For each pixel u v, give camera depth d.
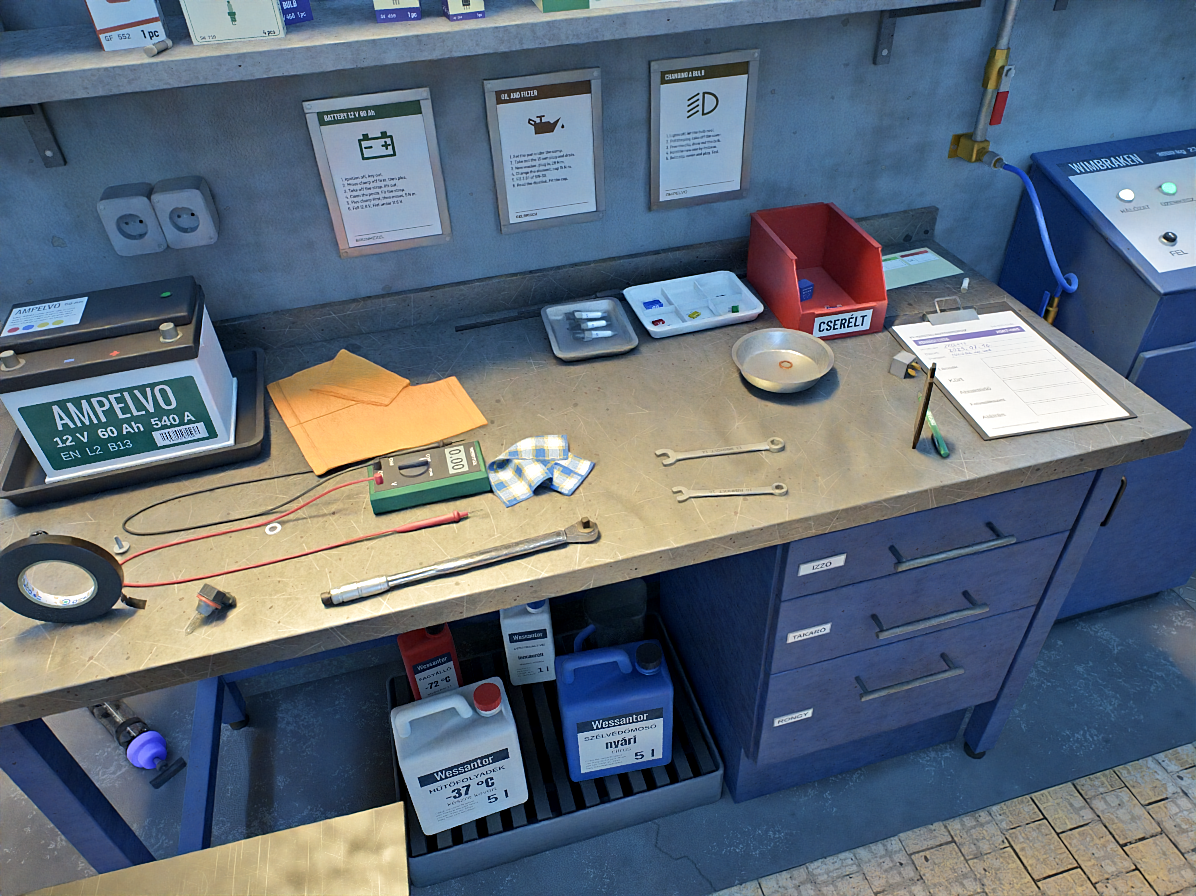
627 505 1.060
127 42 0.942
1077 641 1.935
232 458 1.144
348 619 0.933
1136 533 1.749
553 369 1.308
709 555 1.028
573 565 0.984
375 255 1.355
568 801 1.565
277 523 1.059
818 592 1.216
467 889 1.555
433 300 1.409
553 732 1.678
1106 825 1.604
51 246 1.217
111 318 1.090
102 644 0.919
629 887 1.547
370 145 1.246
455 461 1.085
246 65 0.924
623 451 1.144
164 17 1.067
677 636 1.850
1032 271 1.623
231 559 1.012
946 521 1.190
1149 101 1.578
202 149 1.192
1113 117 1.578
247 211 1.260
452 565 0.971
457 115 1.258
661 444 1.153
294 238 1.304
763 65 1.337
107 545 1.039
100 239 1.229
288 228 1.292
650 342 1.359
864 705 1.453
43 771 1.001
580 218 1.402
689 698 1.751
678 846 1.602
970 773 1.694
